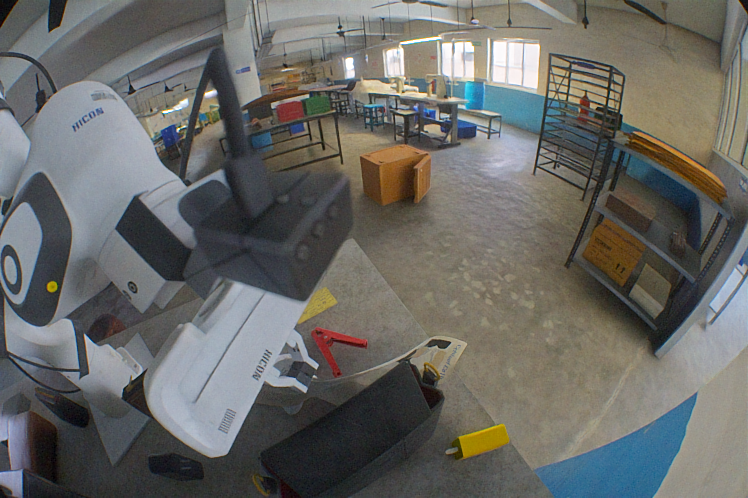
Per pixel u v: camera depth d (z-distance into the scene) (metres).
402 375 0.259
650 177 2.690
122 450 0.251
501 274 1.665
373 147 3.996
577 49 2.838
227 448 0.127
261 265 0.067
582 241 1.850
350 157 3.692
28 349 0.124
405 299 1.583
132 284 0.106
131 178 0.102
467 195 2.538
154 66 3.891
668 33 1.052
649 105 2.154
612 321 1.222
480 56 4.960
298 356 0.215
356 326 0.516
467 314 1.450
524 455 0.808
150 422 0.328
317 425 0.221
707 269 0.593
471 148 3.746
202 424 0.120
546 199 2.422
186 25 2.484
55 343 0.189
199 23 2.596
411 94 4.083
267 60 9.855
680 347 0.892
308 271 0.072
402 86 4.289
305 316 0.543
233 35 3.009
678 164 0.672
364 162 2.437
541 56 3.609
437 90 3.447
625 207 1.113
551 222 2.091
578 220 2.094
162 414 0.099
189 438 0.107
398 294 1.618
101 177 0.087
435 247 1.940
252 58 3.454
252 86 3.778
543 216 2.173
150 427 0.319
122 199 0.097
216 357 0.147
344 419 0.225
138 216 0.099
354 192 2.754
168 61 4.143
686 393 0.654
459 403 0.375
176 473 0.218
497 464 0.286
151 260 0.109
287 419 0.371
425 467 0.301
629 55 1.996
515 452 0.294
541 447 0.814
